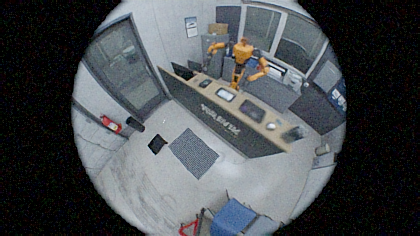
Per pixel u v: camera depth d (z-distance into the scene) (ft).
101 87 2.607
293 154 4.415
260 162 4.490
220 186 3.907
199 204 3.327
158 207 2.992
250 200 3.276
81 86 1.553
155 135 5.660
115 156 4.445
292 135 1.582
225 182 4.022
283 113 6.398
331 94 2.736
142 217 2.307
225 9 4.440
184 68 3.587
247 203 3.194
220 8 4.553
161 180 4.007
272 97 6.111
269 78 5.355
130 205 2.609
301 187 2.925
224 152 5.008
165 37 4.049
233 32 5.642
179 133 5.765
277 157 4.511
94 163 2.826
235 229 1.655
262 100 7.139
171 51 4.959
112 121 3.642
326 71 2.407
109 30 1.728
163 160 4.716
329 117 3.461
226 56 6.743
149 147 4.957
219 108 2.892
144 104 6.098
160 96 7.022
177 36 4.557
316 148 4.076
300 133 1.355
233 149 4.958
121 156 4.536
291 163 4.098
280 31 3.572
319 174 2.278
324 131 4.218
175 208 3.098
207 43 5.813
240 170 4.349
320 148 3.618
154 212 2.738
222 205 3.266
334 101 2.665
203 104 3.582
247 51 3.173
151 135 5.651
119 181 3.428
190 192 3.721
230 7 4.124
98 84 2.399
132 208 2.515
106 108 3.266
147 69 4.728
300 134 1.365
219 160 4.751
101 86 2.588
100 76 2.563
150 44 3.671
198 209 3.148
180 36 4.703
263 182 3.780
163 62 5.012
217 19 5.478
